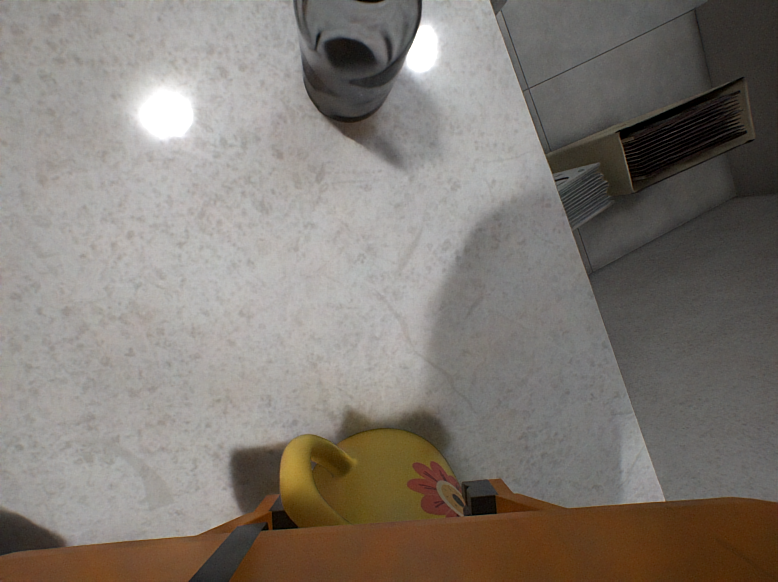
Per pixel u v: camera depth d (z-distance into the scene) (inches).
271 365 7.54
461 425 8.48
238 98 6.69
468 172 7.60
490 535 3.24
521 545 3.06
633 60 45.55
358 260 7.51
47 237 6.52
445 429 8.43
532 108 44.36
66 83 6.23
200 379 7.35
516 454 8.85
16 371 6.77
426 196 7.54
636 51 45.44
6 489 7.06
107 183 6.55
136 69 6.36
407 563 2.93
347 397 7.92
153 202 6.72
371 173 7.29
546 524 3.35
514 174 7.77
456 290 7.95
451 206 7.65
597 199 33.52
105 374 7.03
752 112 45.27
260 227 7.10
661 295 36.69
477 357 8.28
